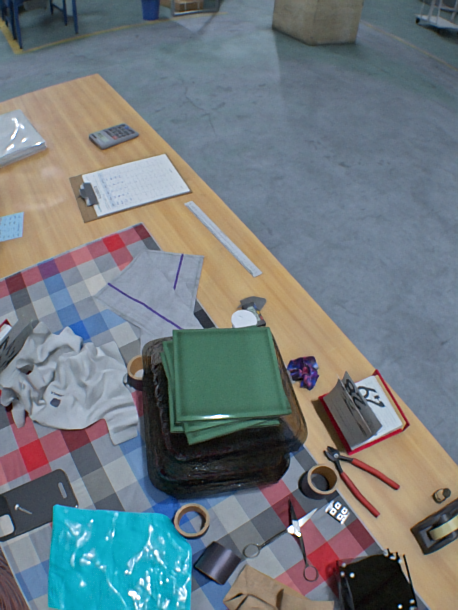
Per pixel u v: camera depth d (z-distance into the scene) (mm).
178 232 1078
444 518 633
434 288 2049
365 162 2701
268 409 551
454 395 1681
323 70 3680
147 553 616
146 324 889
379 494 710
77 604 536
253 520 671
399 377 1721
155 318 904
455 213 2459
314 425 788
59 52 3731
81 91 1565
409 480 728
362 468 733
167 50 3756
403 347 1816
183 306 915
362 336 1837
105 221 1087
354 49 4224
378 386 812
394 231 2289
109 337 871
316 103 3193
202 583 601
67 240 1036
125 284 959
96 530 624
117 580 581
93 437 737
